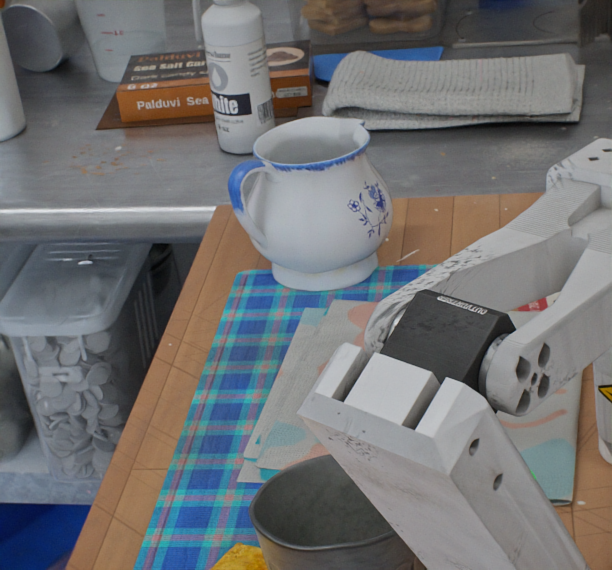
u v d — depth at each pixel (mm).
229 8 1161
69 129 1316
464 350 363
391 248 992
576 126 1193
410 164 1159
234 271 986
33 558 1650
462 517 368
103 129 1307
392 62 1311
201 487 751
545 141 1171
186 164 1210
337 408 361
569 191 436
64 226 1161
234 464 767
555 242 420
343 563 571
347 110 1252
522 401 366
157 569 694
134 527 734
